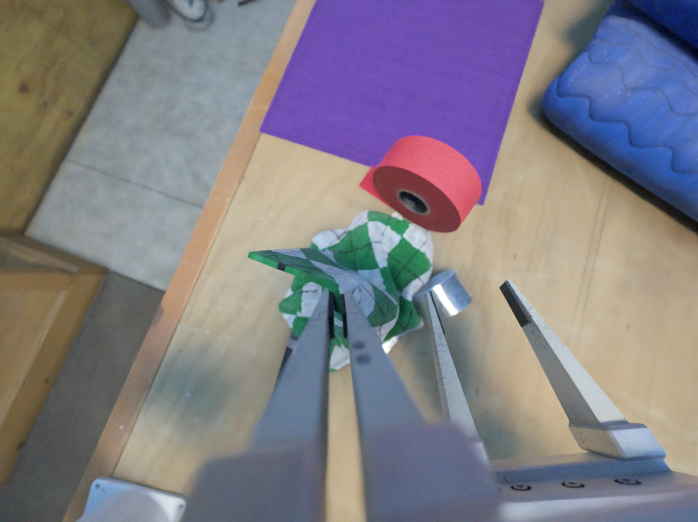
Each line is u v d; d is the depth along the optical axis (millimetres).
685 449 254
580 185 297
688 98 223
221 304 296
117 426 281
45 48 1197
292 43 342
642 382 264
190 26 1472
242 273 300
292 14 349
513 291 155
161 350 291
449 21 336
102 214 1340
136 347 1221
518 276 285
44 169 1337
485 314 281
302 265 130
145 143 1389
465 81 322
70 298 1164
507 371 272
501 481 100
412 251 268
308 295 245
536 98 316
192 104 1411
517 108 315
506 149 308
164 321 295
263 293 296
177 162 1364
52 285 1082
